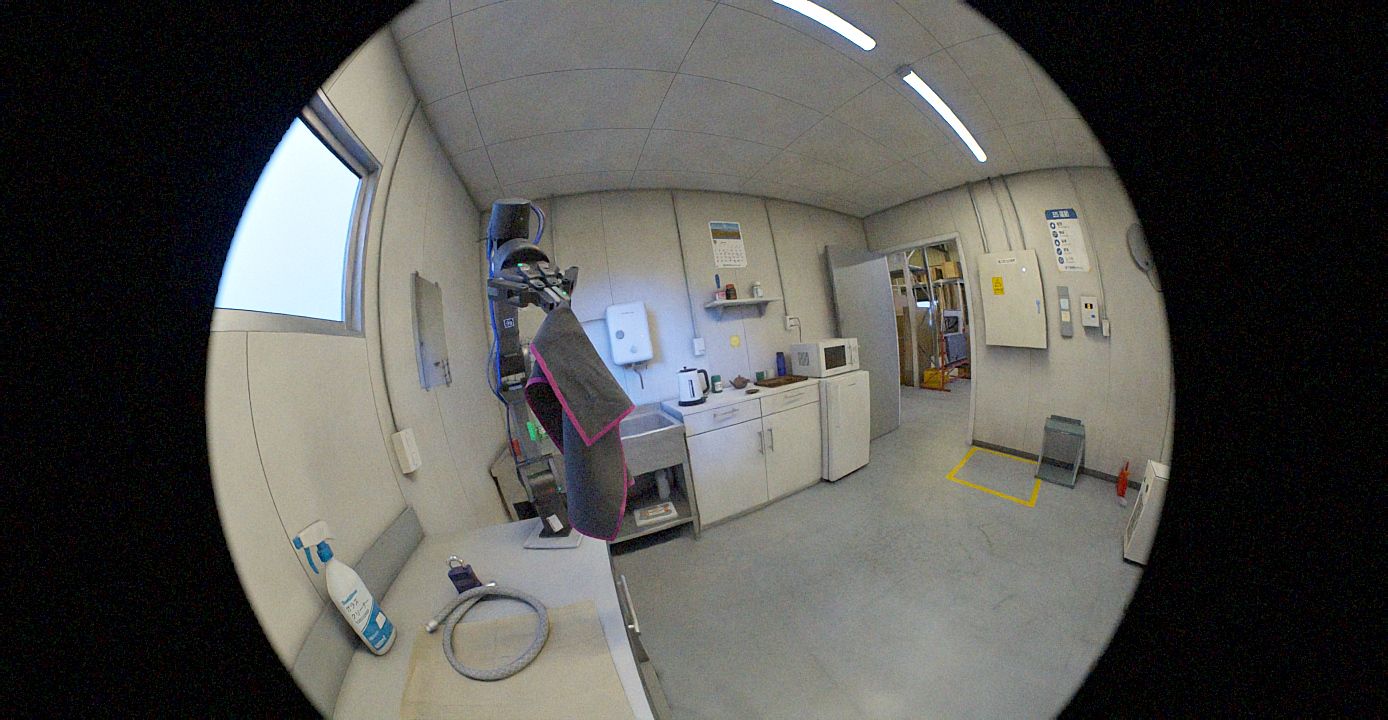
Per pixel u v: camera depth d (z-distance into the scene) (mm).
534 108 781
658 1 319
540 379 260
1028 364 1365
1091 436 729
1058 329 995
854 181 1842
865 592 1084
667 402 2109
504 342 530
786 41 527
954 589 843
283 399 160
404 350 693
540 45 414
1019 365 1459
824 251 2539
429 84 313
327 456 285
